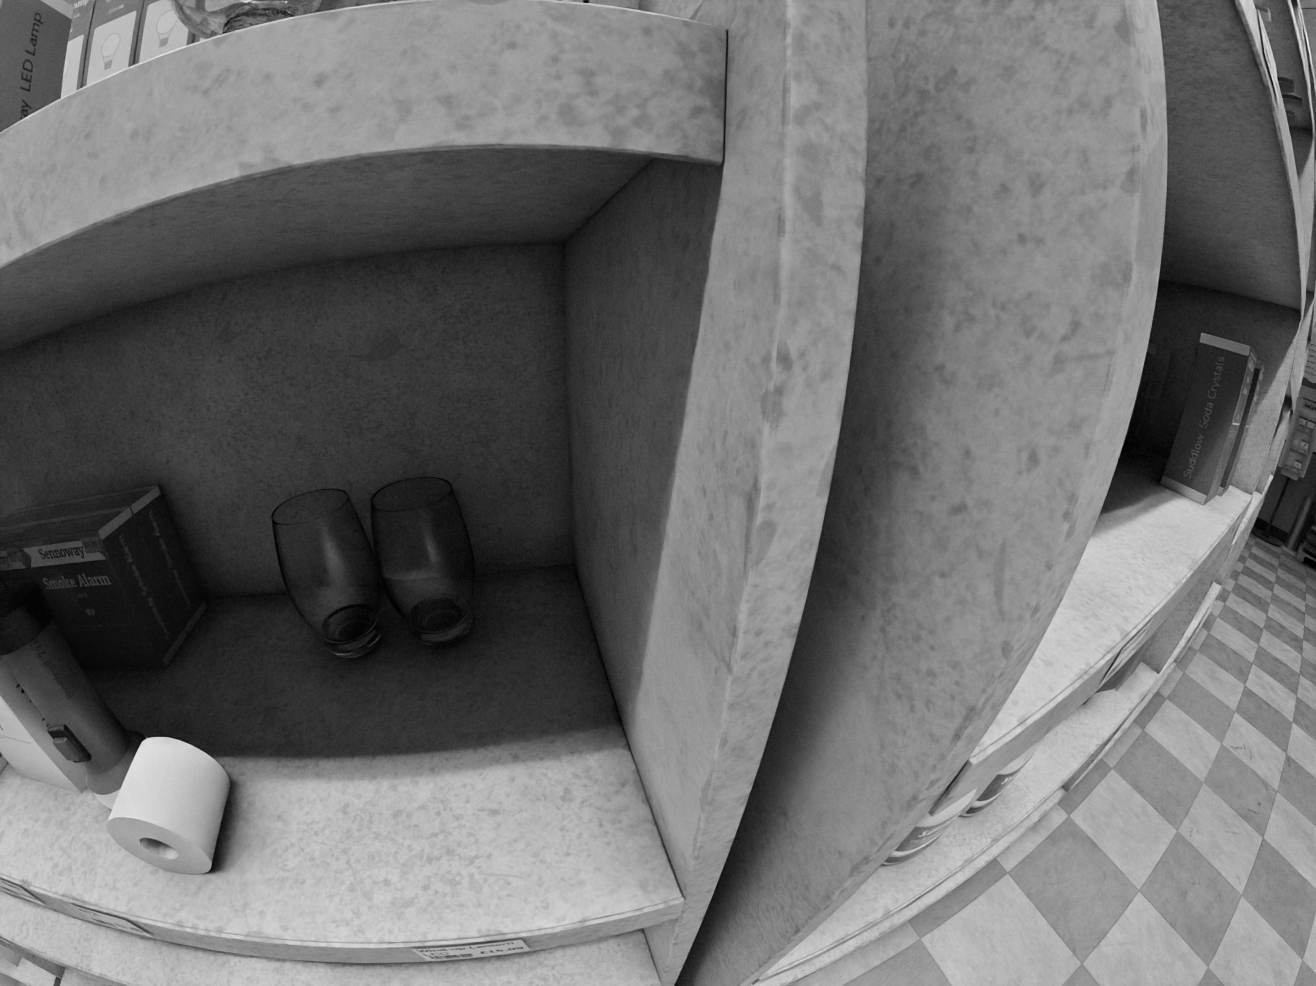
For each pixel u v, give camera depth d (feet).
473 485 1.430
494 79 0.225
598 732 0.991
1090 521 0.267
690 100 0.267
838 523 0.530
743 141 0.265
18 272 0.206
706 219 0.340
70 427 0.815
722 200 0.309
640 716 0.804
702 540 0.428
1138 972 1.166
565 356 1.357
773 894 0.728
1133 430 1.648
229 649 1.040
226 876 0.486
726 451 0.360
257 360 1.042
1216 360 0.994
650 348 0.524
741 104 0.256
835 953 1.743
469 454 1.386
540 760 0.906
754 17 0.213
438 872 0.635
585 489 1.166
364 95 0.201
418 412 1.282
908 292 0.377
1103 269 0.199
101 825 0.429
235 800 0.639
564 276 1.255
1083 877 2.027
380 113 0.211
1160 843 1.980
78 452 0.856
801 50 0.195
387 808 0.735
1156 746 2.889
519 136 0.248
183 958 0.695
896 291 0.391
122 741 0.523
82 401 0.813
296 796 0.701
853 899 1.162
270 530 1.247
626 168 0.466
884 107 0.336
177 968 0.646
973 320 0.315
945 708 0.373
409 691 1.042
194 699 0.840
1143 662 1.981
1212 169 0.512
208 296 0.906
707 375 0.379
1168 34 0.251
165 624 0.937
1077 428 0.242
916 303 0.371
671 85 0.258
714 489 0.390
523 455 1.444
